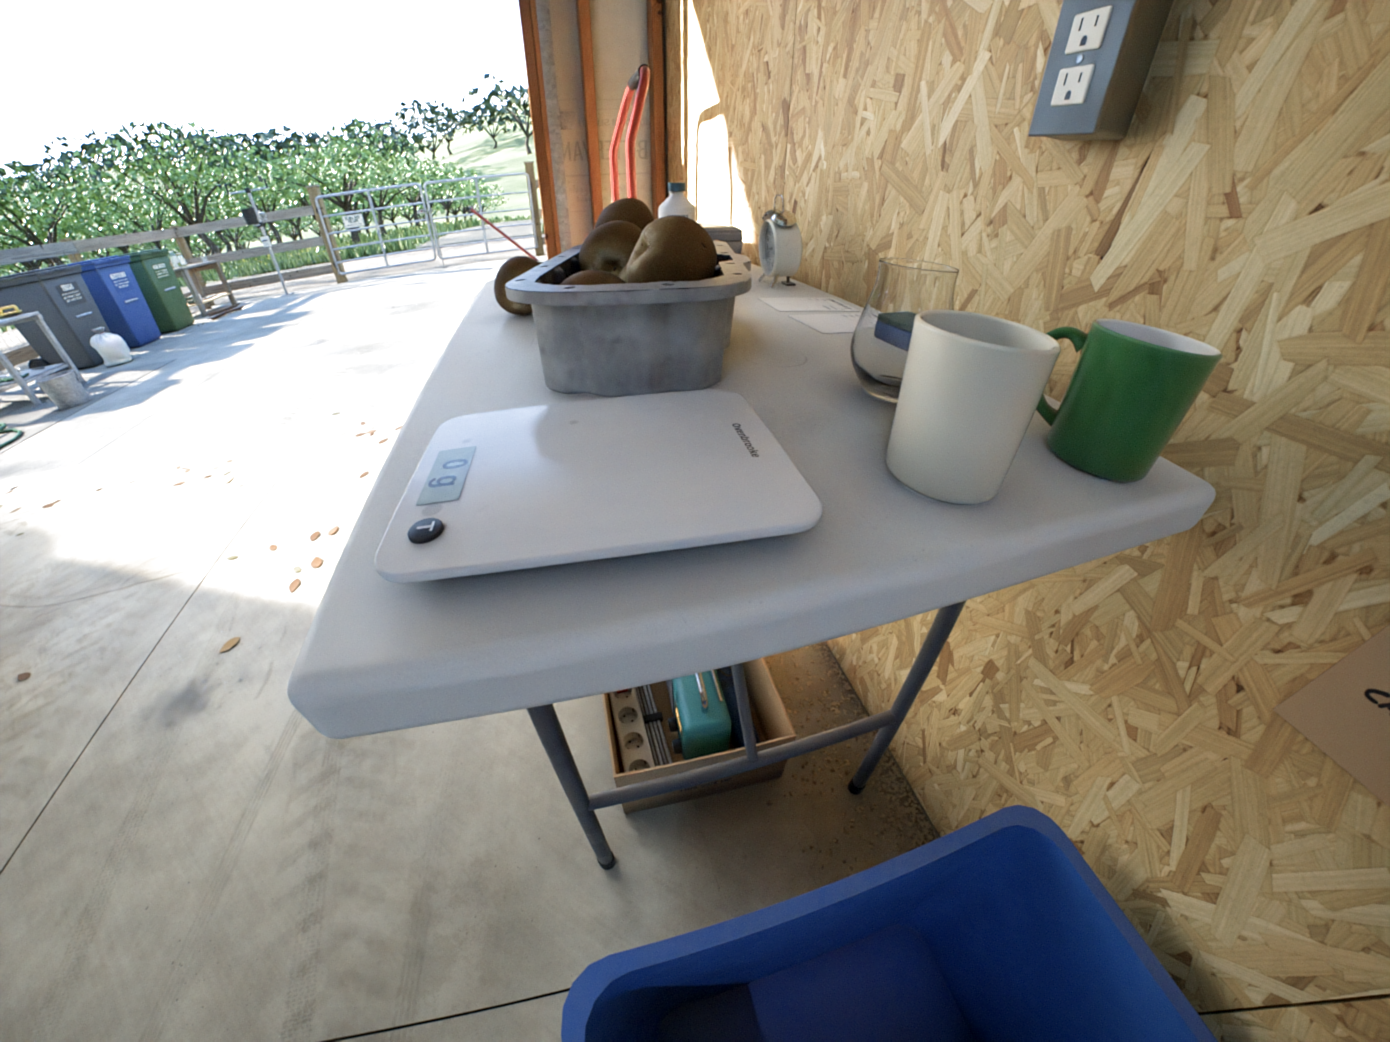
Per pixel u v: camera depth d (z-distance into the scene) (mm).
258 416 2276
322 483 1684
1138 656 389
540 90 1360
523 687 194
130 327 3990
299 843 710
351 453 1873
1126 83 284
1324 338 231
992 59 401
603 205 1715
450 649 184
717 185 1204
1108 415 267
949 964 562
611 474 254
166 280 4469
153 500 1619
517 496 239
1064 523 250
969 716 638
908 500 266
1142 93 292
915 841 734
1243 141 244
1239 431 288
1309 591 259
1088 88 296
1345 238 211
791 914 392
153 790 754
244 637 1077
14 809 692
